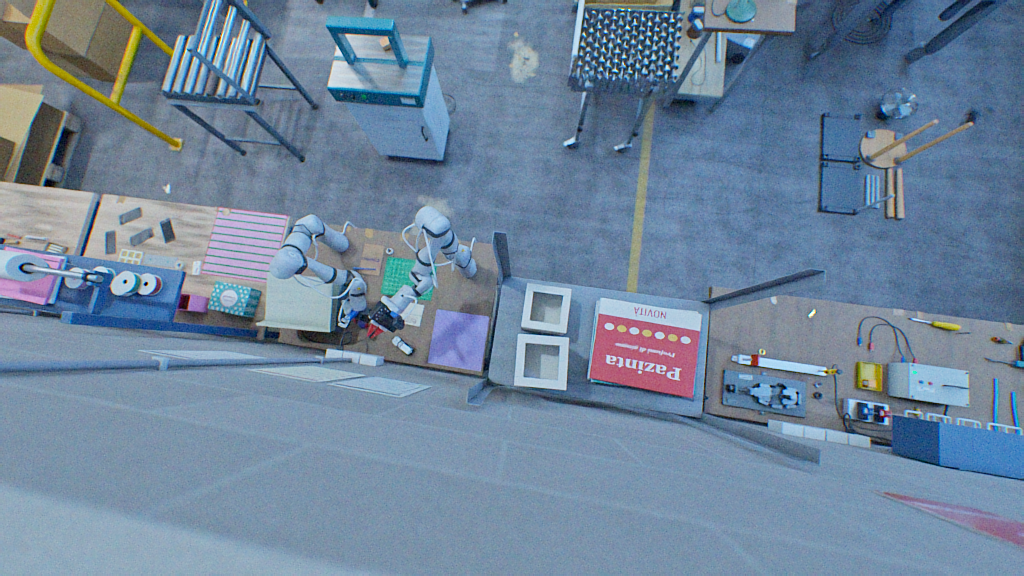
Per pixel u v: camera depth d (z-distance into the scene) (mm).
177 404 513
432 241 1144
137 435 376
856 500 573
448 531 281
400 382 1126
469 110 2934
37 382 513
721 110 2733
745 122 2701
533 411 980
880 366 1586
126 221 2024
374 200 2890
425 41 2080
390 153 2780
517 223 2748
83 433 360
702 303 1261
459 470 423
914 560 369
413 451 468
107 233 2024
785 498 521
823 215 2545
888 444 1702
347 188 2930
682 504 427
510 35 3004
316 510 282
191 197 3055
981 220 2443
